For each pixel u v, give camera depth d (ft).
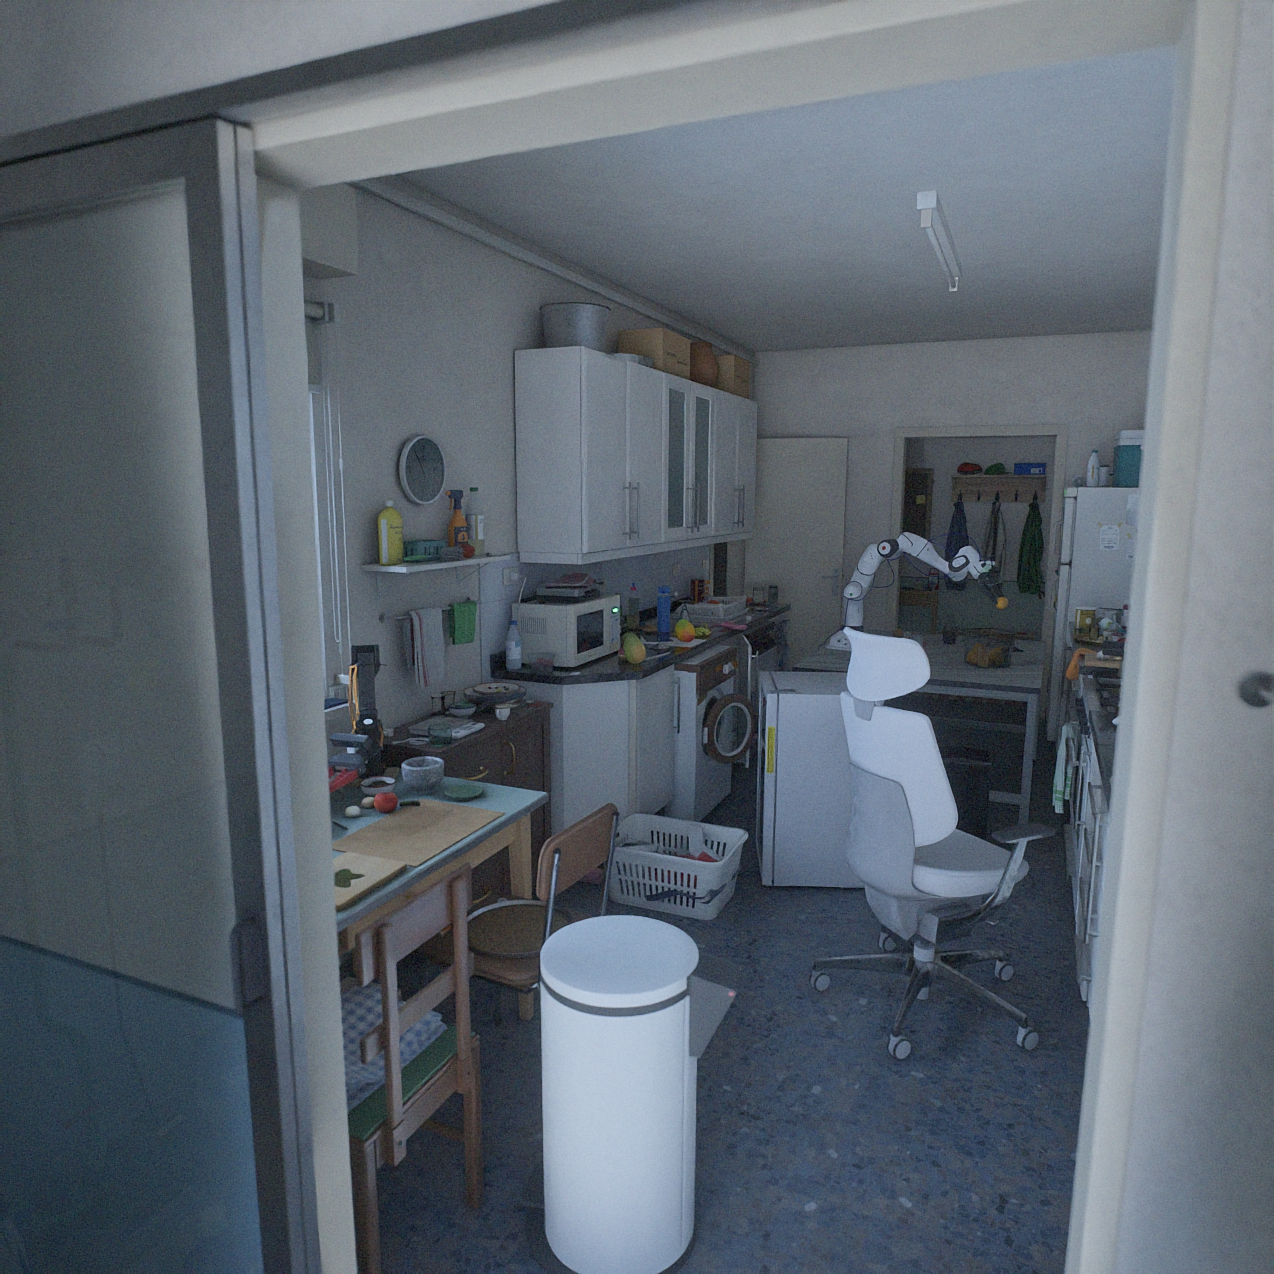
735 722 18.129
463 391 12.128
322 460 9.833
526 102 3.191
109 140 3.703
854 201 11.462
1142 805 2.670
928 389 22.379
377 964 5.656
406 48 3.052
